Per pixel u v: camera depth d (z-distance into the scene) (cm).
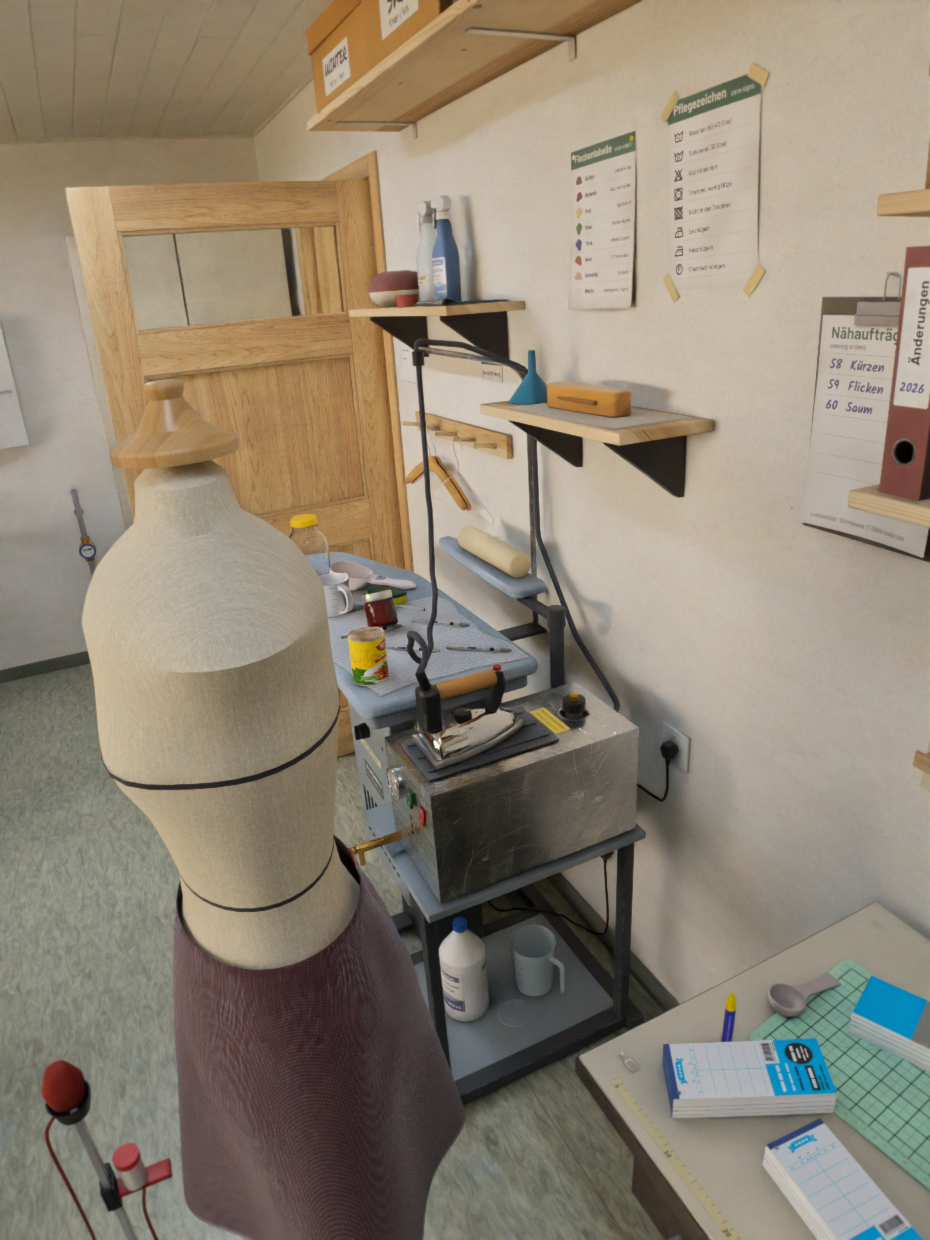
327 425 267.0
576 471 177.0
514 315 186.0
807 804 133.6
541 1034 183.0
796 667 129.3
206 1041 80.6
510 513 210.7
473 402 216.0
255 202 233.3
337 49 182.5
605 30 134.9
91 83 256.9
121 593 64.3
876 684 115.2
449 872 143.6
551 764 145.7
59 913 236.7
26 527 376.4
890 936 113.2
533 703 164.0
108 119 307.7
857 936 113.8
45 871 255.5
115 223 218.3
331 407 265.7
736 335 125.0
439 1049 98.6
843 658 119.9
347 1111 79.2
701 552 144.7
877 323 99.8
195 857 72.6
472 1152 162.2
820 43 98.8
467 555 206.4
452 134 193.0
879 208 75.2
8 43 209.5
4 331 345.9
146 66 245.4
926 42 86.5
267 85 281.9
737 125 114.3
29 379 356.6
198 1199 92.2
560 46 147.1
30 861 260.6
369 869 248.8
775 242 113.7
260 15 210.5
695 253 128.6
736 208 118.3
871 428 104.8
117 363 230.2
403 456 274.0
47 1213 152.8
